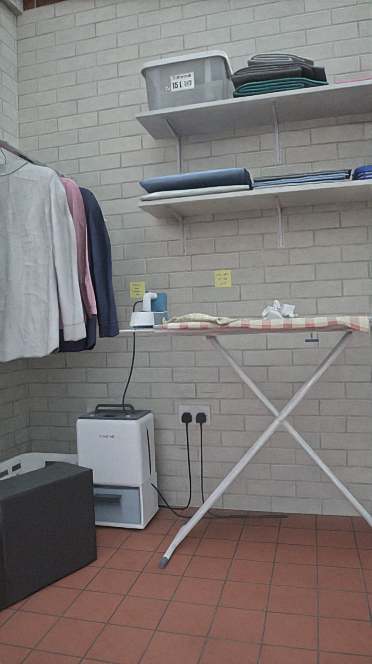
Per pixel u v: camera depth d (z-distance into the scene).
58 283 1.686
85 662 1.214
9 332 1.769
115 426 2.013
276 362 2.144
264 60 1.909
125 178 2.299
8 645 1.286
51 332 1.684
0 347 1.787
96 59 2.320
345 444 2.079
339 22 2.032
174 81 1.979
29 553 1.532
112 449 2.020
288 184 1.868
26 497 1.529
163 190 2.075
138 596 1.518
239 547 1.833
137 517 2.004
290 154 2.102
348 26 2.023
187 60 1.975
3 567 1.456
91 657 1.233
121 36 2.284
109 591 1.552
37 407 2.455
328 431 2.095
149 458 2.088
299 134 2.090
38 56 2.400
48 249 1.696
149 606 1.461
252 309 2.164
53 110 2.386
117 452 2.014
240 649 1.247
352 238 2.047
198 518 1.792
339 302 2.069
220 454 2.220
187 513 2.185
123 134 2.295
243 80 1.912
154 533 1.985
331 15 2.039
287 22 2.087
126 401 2.330
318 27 2.054
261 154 2.134
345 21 2.025
